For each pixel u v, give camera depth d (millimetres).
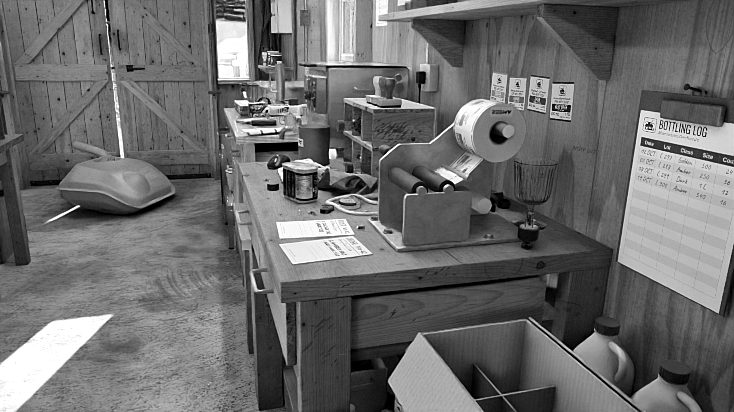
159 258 3368
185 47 5029
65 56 4773
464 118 1109
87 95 4887
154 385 2118
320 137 1706
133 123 5075
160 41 4956
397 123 1440
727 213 805
